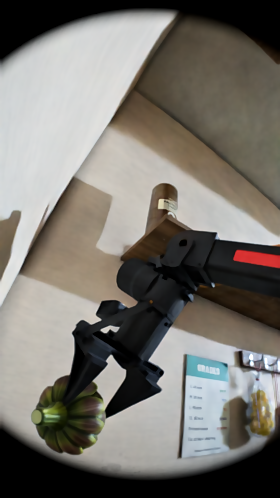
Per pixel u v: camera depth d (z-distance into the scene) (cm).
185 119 174.3
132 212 85.2
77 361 23.8
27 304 47.9
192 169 141.5
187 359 65.3
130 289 31.1
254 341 90.1
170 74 148.1
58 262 57.5
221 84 148.5
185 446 50.2
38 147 18.8
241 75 140.9
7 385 37.7
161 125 150.2
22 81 9.5
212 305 85.5
